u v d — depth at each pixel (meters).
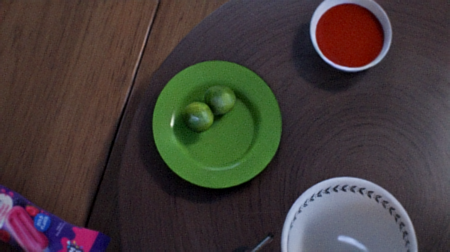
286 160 0.927
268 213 0.906
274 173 0.922
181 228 0.899
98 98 0.995
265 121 0.930
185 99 0.941
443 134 0.941
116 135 0.987
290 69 0.966
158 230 0.897
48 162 0.967
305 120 0.944
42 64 1.009
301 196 0.826
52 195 0.953
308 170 0.924
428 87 0.961
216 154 0.926
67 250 0.905
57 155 0.970
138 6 1.039
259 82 0.944
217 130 0.935
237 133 0.935
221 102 0.919
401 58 0.973
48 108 0.990
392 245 0.851
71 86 1.000
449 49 0.978
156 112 0.929
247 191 0.914
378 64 0.970
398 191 0.917
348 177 0.834
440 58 0.974
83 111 0.989
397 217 0.831
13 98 0.993
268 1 0.996
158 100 0.933
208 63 0.950
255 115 0.937
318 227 0.875
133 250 0.890
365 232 0.875
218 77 0.947
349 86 0.960
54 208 0.948
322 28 0.970
